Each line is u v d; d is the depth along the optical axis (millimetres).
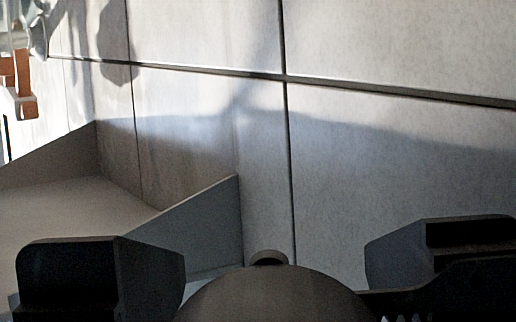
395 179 297
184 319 158
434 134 271
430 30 264
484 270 183
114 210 578
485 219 195
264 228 411
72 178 706
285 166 379
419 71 273
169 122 522
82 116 754
